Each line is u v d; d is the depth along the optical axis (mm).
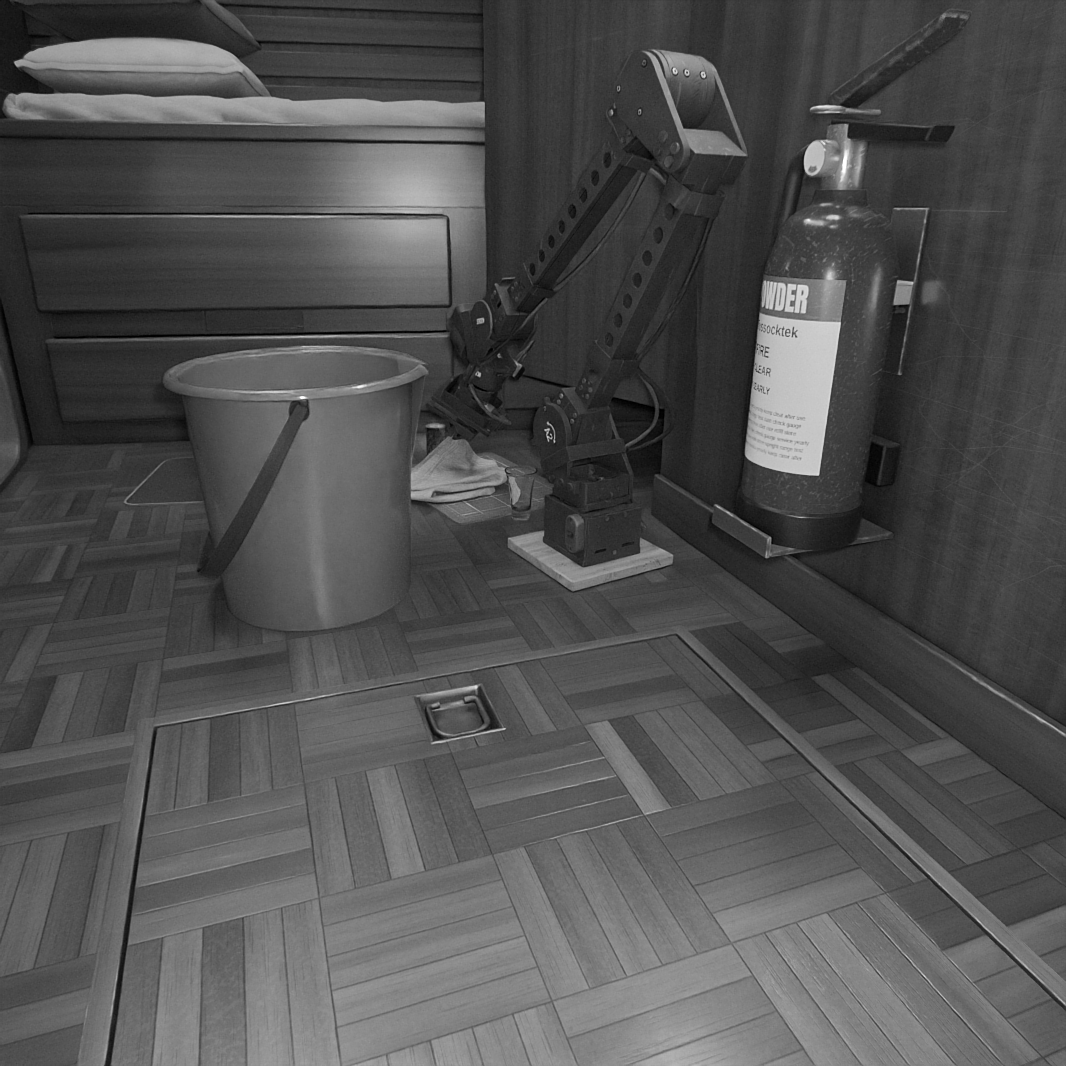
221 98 1409
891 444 722
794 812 605
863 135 607
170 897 526
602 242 934
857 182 636
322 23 1958
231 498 807
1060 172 555
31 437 1524
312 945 493
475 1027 444
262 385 964
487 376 1151
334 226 1441
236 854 562
